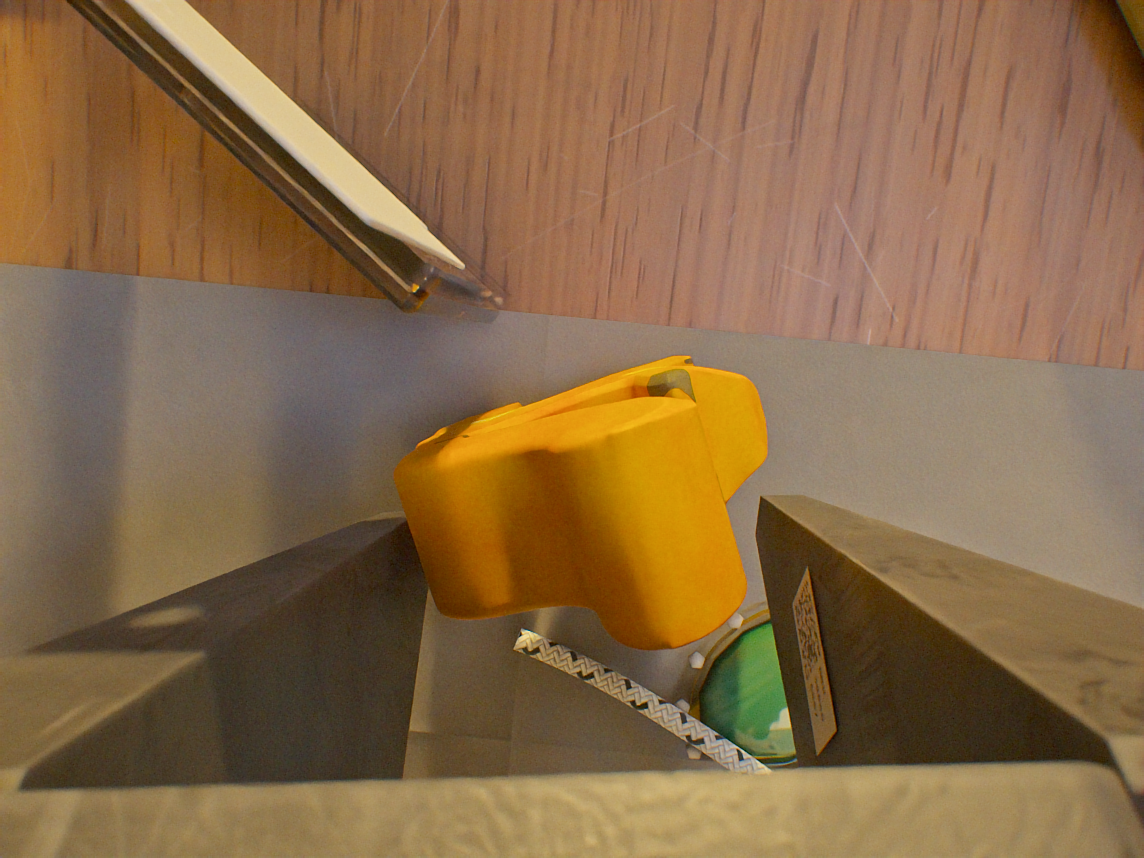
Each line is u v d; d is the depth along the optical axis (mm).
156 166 159
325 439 165
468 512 109
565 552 101
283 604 79
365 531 119
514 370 162
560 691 170
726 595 88
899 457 162
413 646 128
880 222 157
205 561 169
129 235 161
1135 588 164
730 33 154
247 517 167
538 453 99
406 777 173
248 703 71
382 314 161
